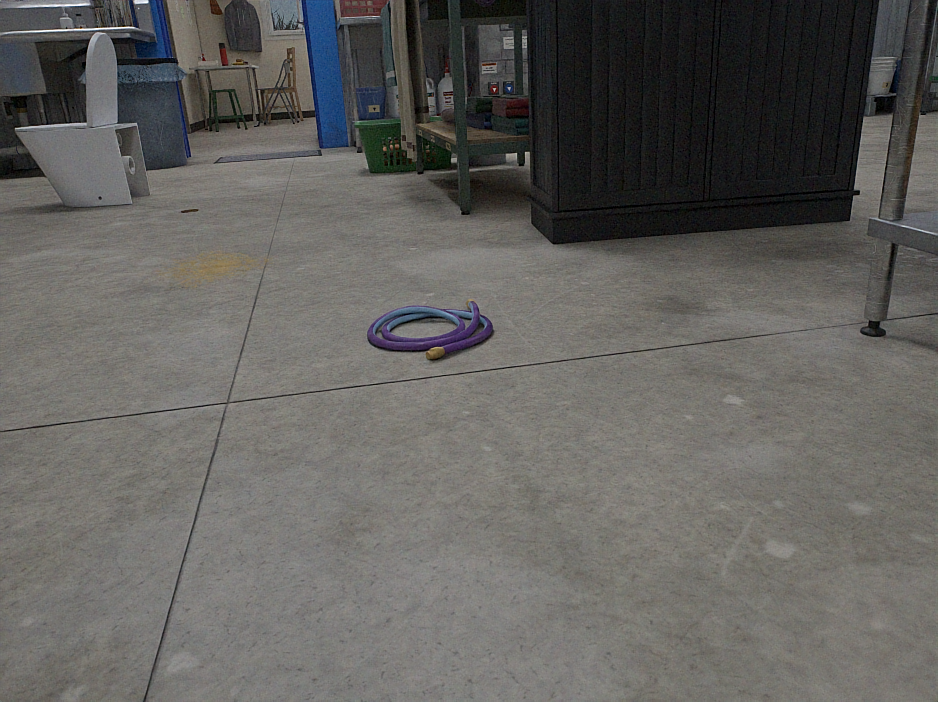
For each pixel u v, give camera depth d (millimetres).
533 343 1437
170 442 1117
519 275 1917
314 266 2130
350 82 5140
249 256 2299
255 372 1370
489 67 5195
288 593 772
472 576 782
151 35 5176
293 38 10535
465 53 5223
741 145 2201
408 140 2931
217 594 777
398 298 1777
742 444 1018
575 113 2110
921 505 860
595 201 2201
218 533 883
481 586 766
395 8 2939
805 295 1631
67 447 1119
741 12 2067
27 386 1364
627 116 2131
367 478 985
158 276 2116
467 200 2755
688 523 851
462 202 2754
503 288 1811
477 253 2175
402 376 1314
